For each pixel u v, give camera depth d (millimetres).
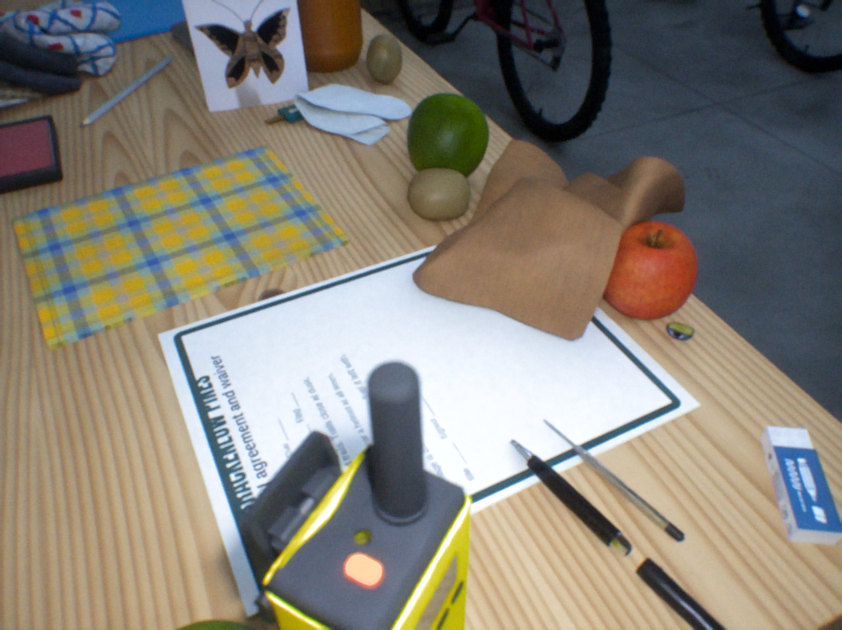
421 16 3478
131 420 416
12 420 418
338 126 677
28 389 436
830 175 2317
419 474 198
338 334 466
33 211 585
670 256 436
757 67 2962
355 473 223
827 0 2801
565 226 451
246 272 513
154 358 454
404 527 208
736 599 329
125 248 537
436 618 228
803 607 326
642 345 455
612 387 427
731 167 2365
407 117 698
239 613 328
